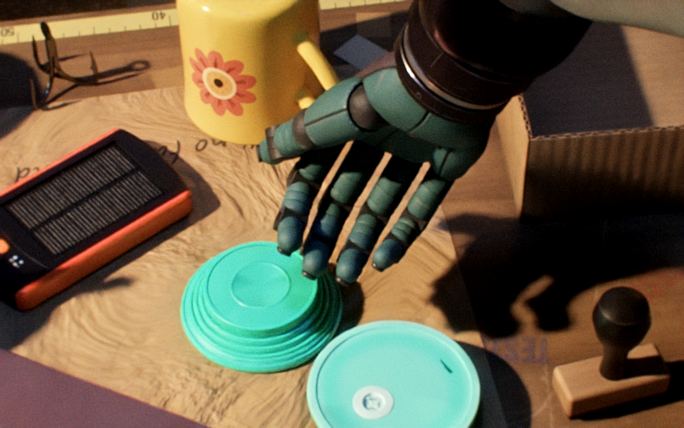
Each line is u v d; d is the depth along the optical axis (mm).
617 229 977
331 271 957
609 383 877
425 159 856
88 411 881
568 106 1042
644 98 1046
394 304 940
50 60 1045
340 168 891
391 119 803
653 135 937
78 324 934
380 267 866
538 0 700
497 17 733
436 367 884
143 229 966
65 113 1049
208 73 996
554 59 746
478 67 743
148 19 1108
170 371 911
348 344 895
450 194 998
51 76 1052
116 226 961
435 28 737
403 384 877
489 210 988
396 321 904
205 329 916
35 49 1067
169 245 973
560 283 950
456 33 734
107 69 1076
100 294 949
